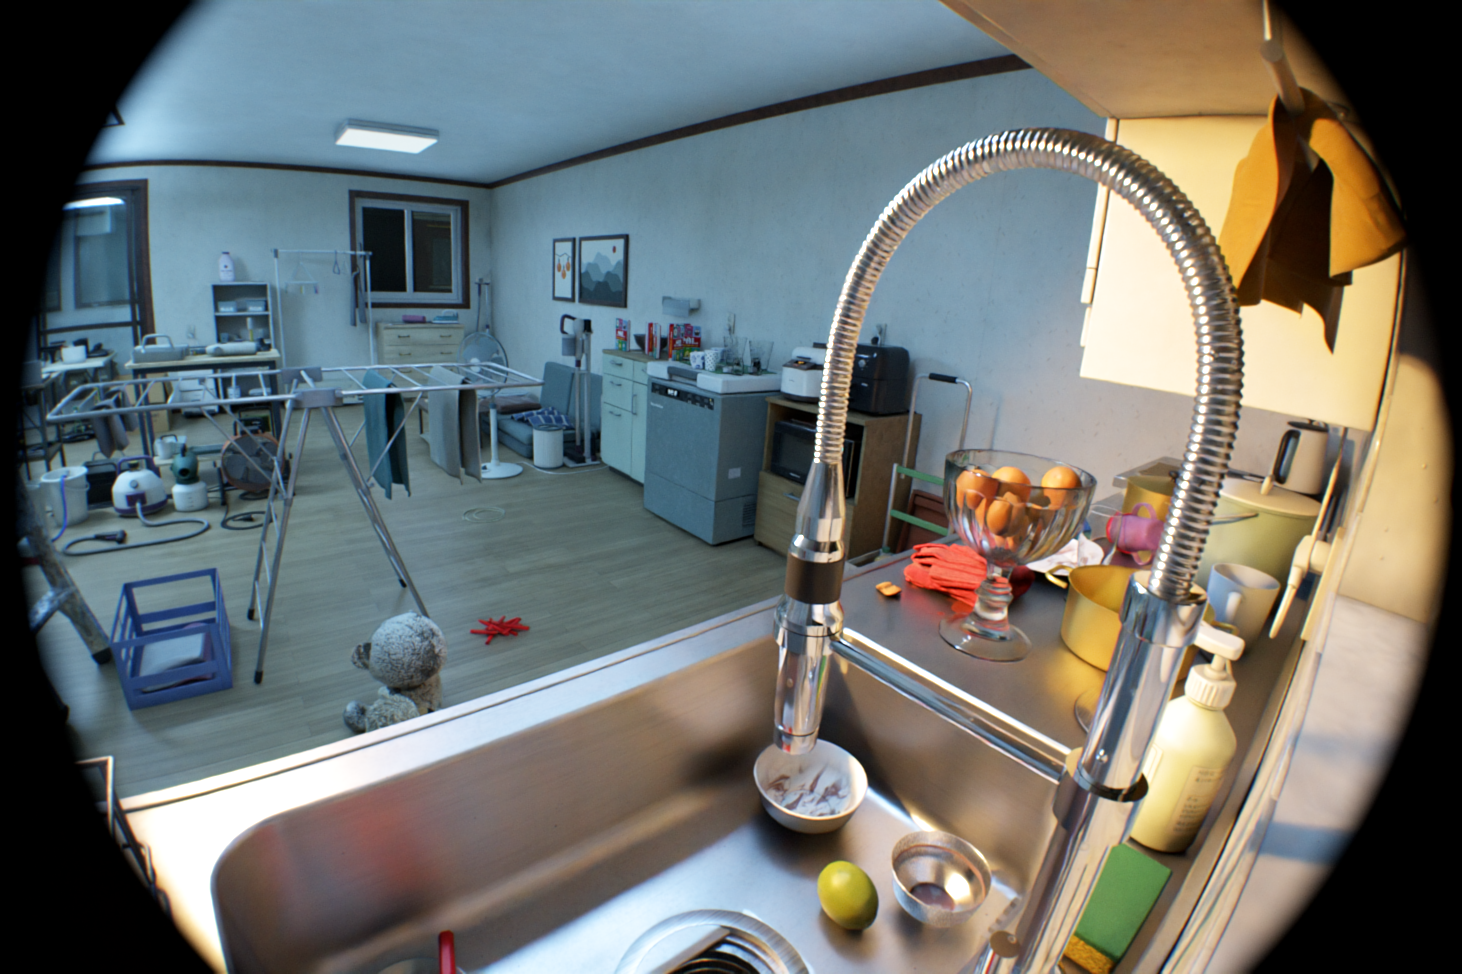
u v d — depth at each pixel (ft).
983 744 2.245
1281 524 2.848
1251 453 6.229
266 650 6.628
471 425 7.477
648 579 9.219
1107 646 2.452
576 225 17.023
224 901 1.259
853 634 2.693
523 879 2.050
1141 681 0.728
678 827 2.404
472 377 13.079
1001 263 8.169
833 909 1.963
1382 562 1.412
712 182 12.440
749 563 10.017
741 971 1.986
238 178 16.687
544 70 9.425
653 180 13.984
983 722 0.952
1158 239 2.045
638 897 2.082
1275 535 2.874
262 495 11.278
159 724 5.193
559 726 2.026
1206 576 3.186
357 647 5.338
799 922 2.028
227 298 17.338
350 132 12.658
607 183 15.517
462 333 21.044
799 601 1.169
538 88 10.379
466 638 7.341
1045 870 0.858
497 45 8.336
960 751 2.324
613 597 8.612
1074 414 7.706
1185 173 1.940
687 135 12.802
